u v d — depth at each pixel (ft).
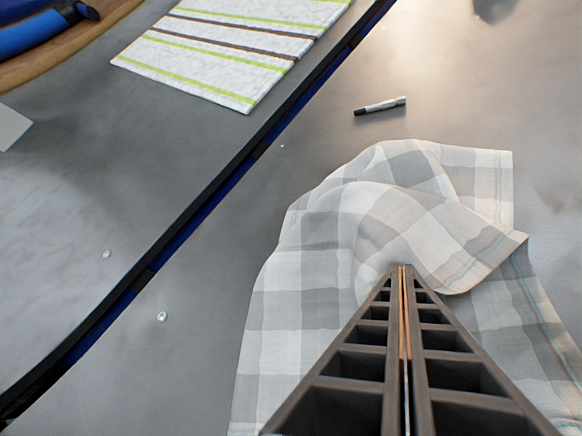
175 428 0.665
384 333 0.303
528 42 0.928
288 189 0.911
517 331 0.573
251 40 1.392
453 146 0.795
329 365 0.250
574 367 0.533
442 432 0.202
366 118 0.964
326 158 0.929
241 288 0.789
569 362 0.536
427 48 1.047
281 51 1.273
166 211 1.011
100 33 2.968
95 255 1.002
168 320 0.803
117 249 0.987
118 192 1.134
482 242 0.566
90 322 0.903
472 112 0.859
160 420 0.682
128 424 0.699
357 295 0.523
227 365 0.701
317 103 1.067
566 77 0.828
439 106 0.904
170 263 0.897
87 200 1.164
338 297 0.678
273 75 1.203
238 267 0.823
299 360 0.649
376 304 0.353
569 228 0.641
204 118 1.214
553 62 0.865
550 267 0.614
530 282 0.607
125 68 1.640
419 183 0.721
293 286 0.673
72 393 0.778
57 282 0.988
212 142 1.124
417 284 0.421
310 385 0.222
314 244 0.673
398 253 0.527
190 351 0.743
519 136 0.780
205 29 1.587
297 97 1.171
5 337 0.928
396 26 1.159
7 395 0.847
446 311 0.321
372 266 0.515
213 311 0.779
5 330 0.941
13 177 1.375
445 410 0.199
